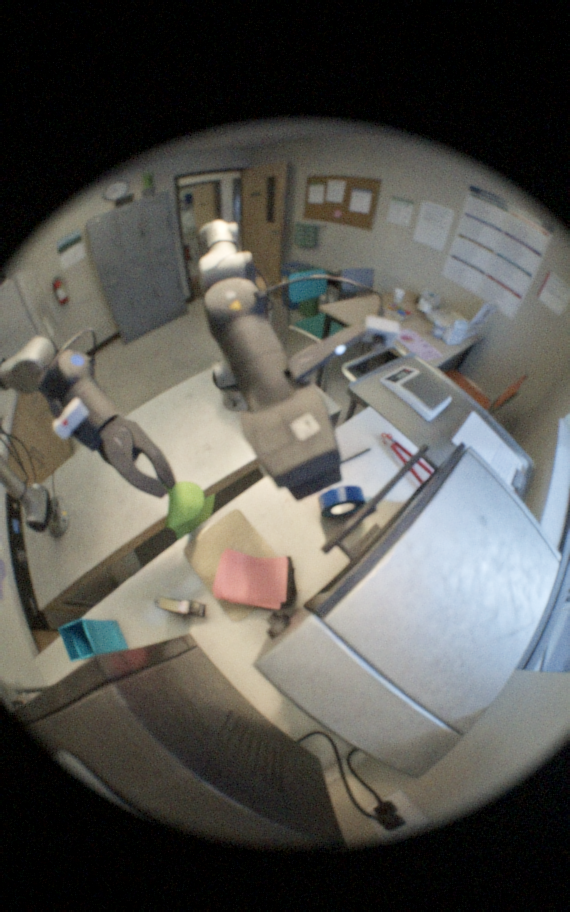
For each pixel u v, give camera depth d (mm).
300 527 509
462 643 213
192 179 1371
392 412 737
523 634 210
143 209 939
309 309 2346
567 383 843
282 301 2557
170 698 183
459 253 1025
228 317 224
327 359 241
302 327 1642
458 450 334
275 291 2633
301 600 446
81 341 1912
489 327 1303
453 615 229
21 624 303
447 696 183
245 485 1259
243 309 224
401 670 203
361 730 170
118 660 163
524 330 1066
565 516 494
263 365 234
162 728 129
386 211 1099
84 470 563
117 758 79
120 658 169
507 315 1105
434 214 867
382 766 227
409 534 270
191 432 634
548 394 1166
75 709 97
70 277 1146
